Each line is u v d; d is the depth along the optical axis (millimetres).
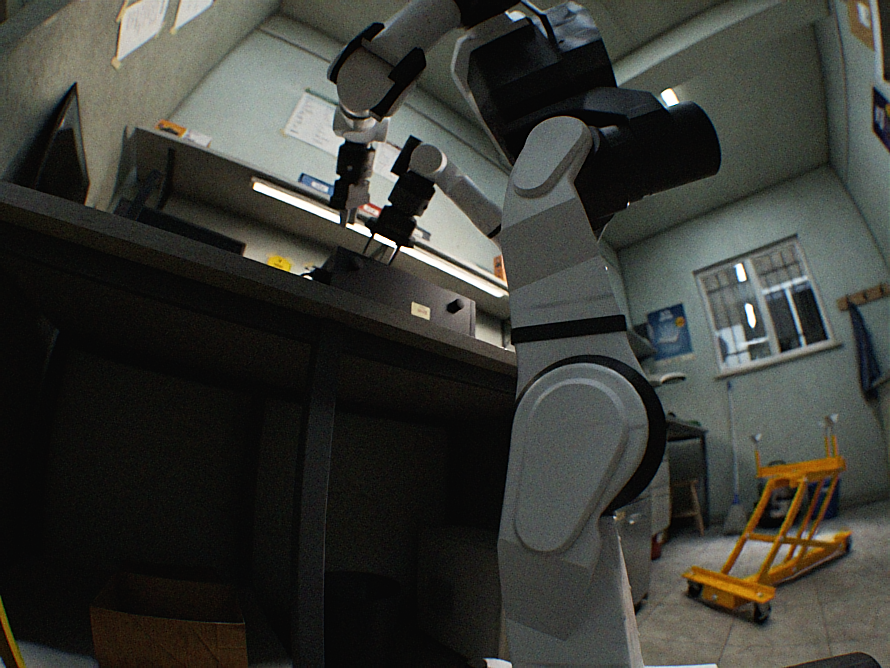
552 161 352
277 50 1333
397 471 1263
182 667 291
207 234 878
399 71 407
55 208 240
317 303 477
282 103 1299
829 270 1783
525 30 429
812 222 1920
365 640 616
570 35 404
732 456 2273
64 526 508
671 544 1899
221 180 914
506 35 447
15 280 345
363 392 1010
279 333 482
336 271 681
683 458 2633
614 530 300
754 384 2261
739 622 653
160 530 701
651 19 1300
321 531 428
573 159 348
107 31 301
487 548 847
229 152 1094
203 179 897
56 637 204
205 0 582
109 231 293
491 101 456
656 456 235
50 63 209
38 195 221
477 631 775
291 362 756
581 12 414
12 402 415
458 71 508
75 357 647
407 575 1158
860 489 1268
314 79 1457
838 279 1709
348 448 1165
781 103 1469
